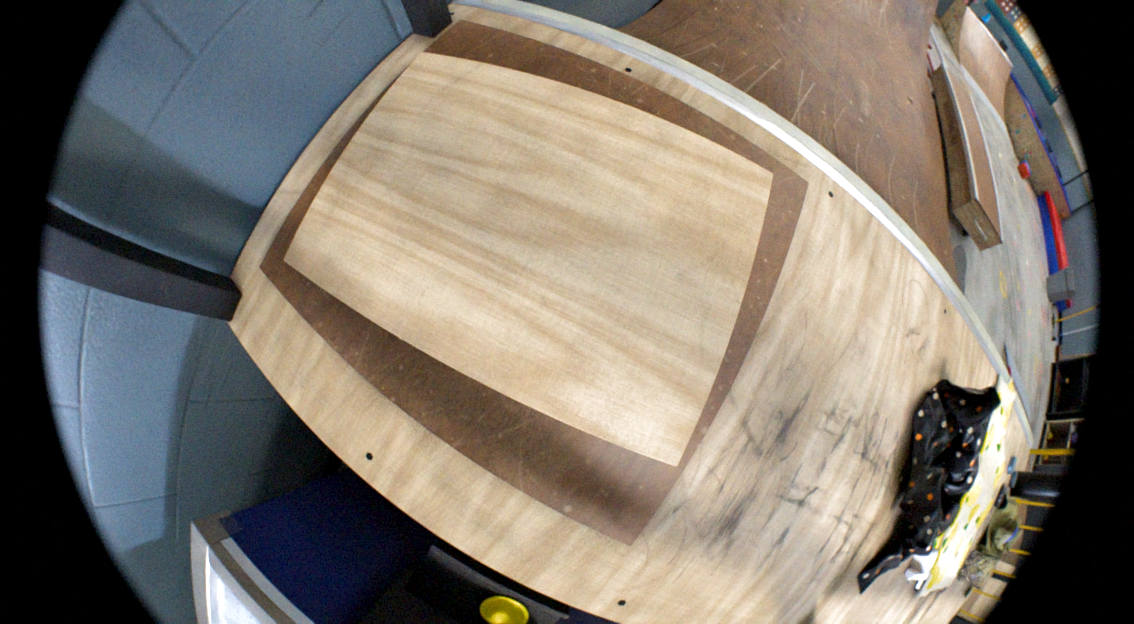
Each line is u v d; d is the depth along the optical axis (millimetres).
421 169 308
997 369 278
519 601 312
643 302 283
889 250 321
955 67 1559
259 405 470
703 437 272
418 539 460
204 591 125
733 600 242
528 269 288
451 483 274
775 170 324
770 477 273
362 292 284
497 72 333
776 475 273
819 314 305
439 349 275
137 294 146
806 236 322
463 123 319
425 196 302
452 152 312
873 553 239
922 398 281
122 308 151
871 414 281
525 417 276
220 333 338
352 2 277
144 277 152
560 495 262
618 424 264
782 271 314
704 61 1003
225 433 385
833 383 290
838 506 261
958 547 206
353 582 279
